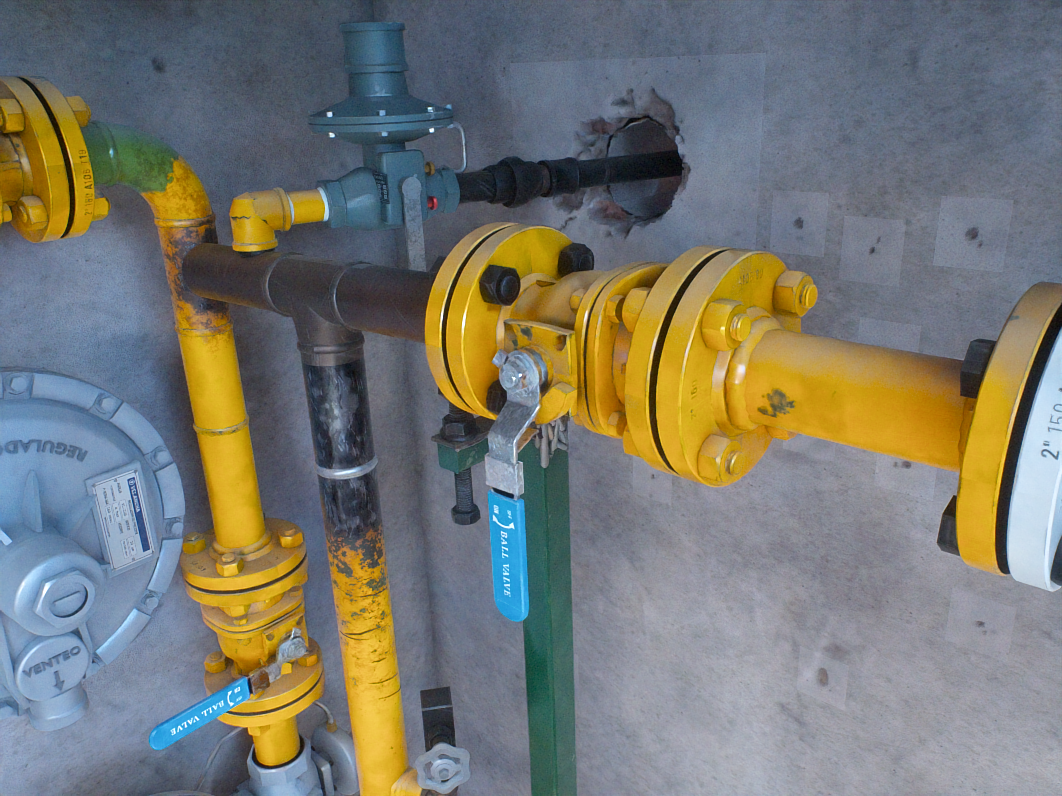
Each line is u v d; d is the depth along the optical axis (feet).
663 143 4.045
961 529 1.423
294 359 4.437
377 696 3.248
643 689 4.492
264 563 3.600
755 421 1.818
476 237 2.154
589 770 4.978
